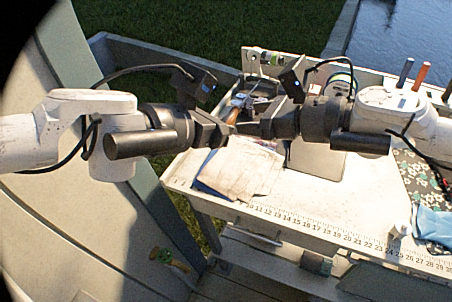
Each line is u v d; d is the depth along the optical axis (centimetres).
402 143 75.0
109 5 354.2
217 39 308.5
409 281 55.4
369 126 37.9
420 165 69.0
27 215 38.6
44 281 44.6
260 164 67.6
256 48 77.1
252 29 330.5
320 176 67.0
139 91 279.8
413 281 55.2
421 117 32.2
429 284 54.3
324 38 343.3
